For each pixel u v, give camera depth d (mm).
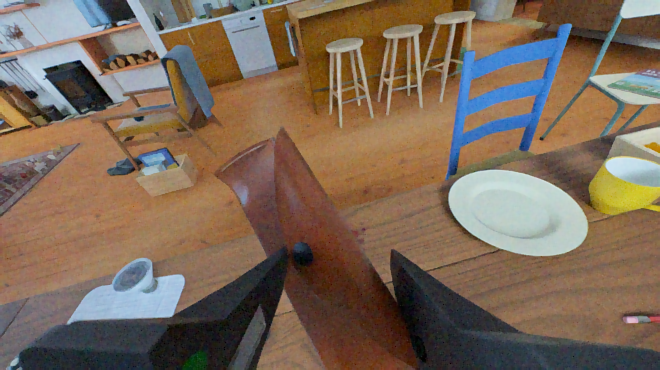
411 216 465
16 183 2576
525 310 322
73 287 480
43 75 3815
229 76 3840
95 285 475
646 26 2080
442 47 2556
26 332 425
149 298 430
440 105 2245
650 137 448
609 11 2277
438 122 2042
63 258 1621
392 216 473
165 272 468
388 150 1876
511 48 735
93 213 1943
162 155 1901
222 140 2491
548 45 746
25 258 1687
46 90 4028
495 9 3821
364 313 97
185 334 54
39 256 1677
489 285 352
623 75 1243
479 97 791
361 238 448
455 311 71
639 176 383
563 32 726
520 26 3514
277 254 113
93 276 1462
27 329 429
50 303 462
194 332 57
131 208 1902
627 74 1243
